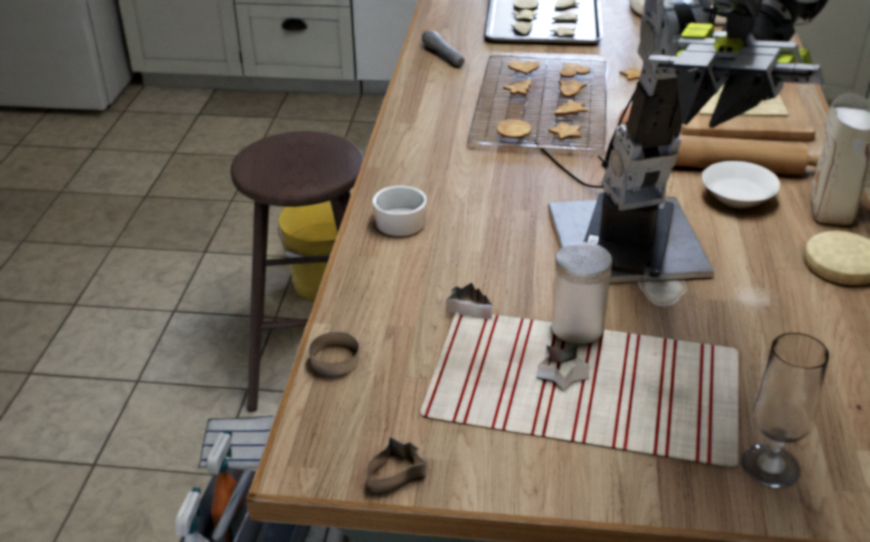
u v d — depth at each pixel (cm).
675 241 164.0
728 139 182.4
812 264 158.0
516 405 135.1
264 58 405.1
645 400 135.6
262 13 393.3
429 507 121.6
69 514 240.6
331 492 123.7
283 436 131.5
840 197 165.7
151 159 377.2
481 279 158.5
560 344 145.1
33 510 241.5
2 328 297.6
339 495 123.3
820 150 190.0
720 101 106.1
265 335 293.4
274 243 331.4
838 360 142.0
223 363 283.6
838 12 367.7
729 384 137.9
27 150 384.2
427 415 133.8
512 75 217.9
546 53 226.9
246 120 401.4
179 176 367.0
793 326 148.2
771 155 179.8
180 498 244.0
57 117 405.6
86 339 293.0
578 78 212.5
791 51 104.6
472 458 127.9
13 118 405.6
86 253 328.2
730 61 108.8
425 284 157.7
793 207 174.2
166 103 414.4
